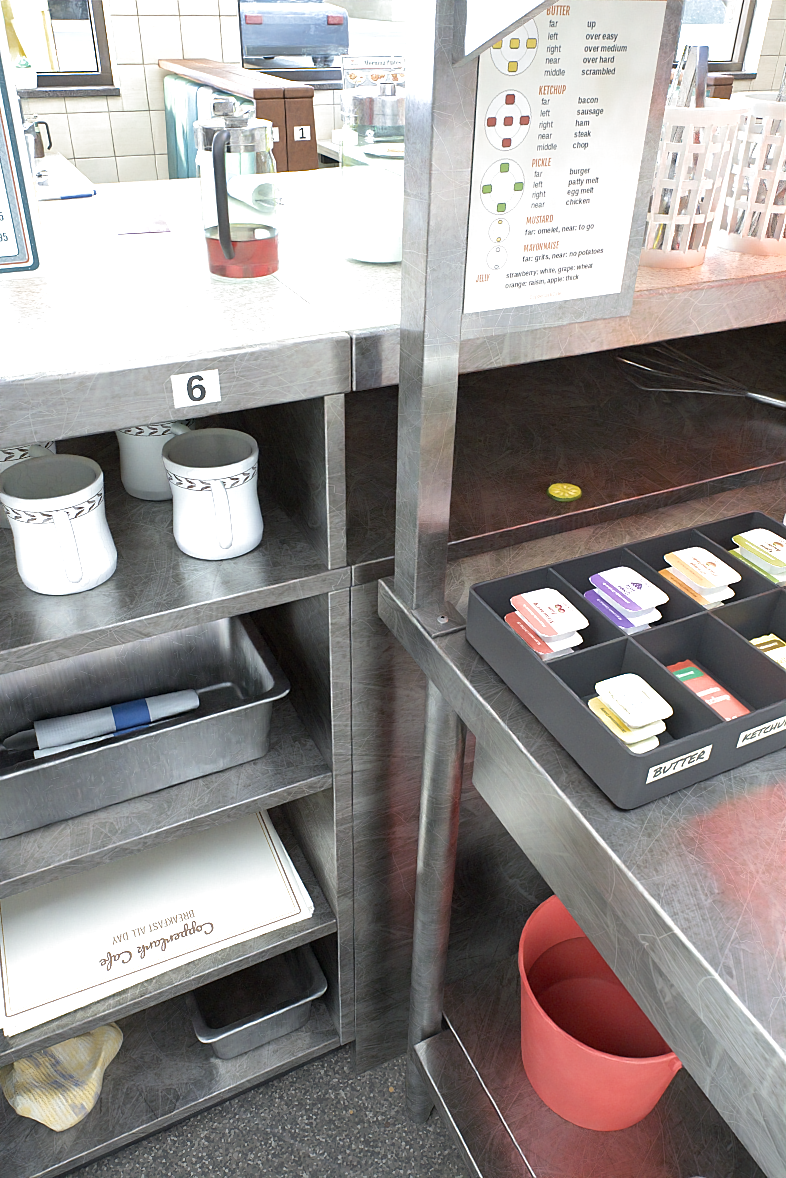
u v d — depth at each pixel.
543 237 0.638
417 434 0.653
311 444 0.752
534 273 0.650
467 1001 1.141
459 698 0.685
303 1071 1.302
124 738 0.825
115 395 0.619
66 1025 0.960
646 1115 1.027
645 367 1.175
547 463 0.976
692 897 0.514
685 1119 1.027
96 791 0.862
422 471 0.668
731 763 0.592
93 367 0.609
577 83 0.589
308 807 1.069
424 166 0.555
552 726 0.616
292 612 0.925
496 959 1.299
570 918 1.079
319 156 3.839
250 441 0.796
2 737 0.945
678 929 0.497
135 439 0.852
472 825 1.093
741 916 0.504
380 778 0.968
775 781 0.591
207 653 1.011
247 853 1.135
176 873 1.107
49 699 0.949
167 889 1.088
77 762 0.829
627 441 1.027
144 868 1.113
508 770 0.638
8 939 1.027
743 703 0.650
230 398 0.658
